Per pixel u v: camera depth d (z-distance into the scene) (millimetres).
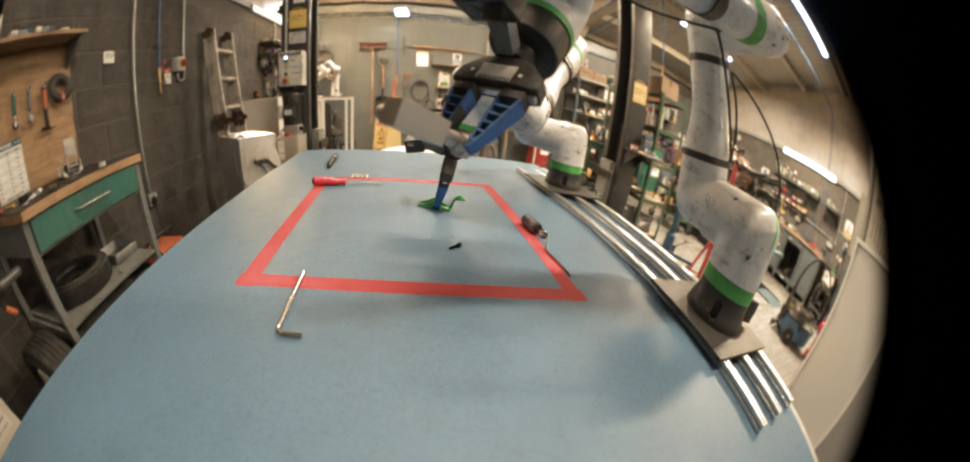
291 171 1161
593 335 401
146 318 403
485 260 584
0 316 613
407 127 265
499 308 458
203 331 392
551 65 294
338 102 4877
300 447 265
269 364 353
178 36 1560
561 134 959
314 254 586
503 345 390
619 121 2258
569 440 263
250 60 2796
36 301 856
